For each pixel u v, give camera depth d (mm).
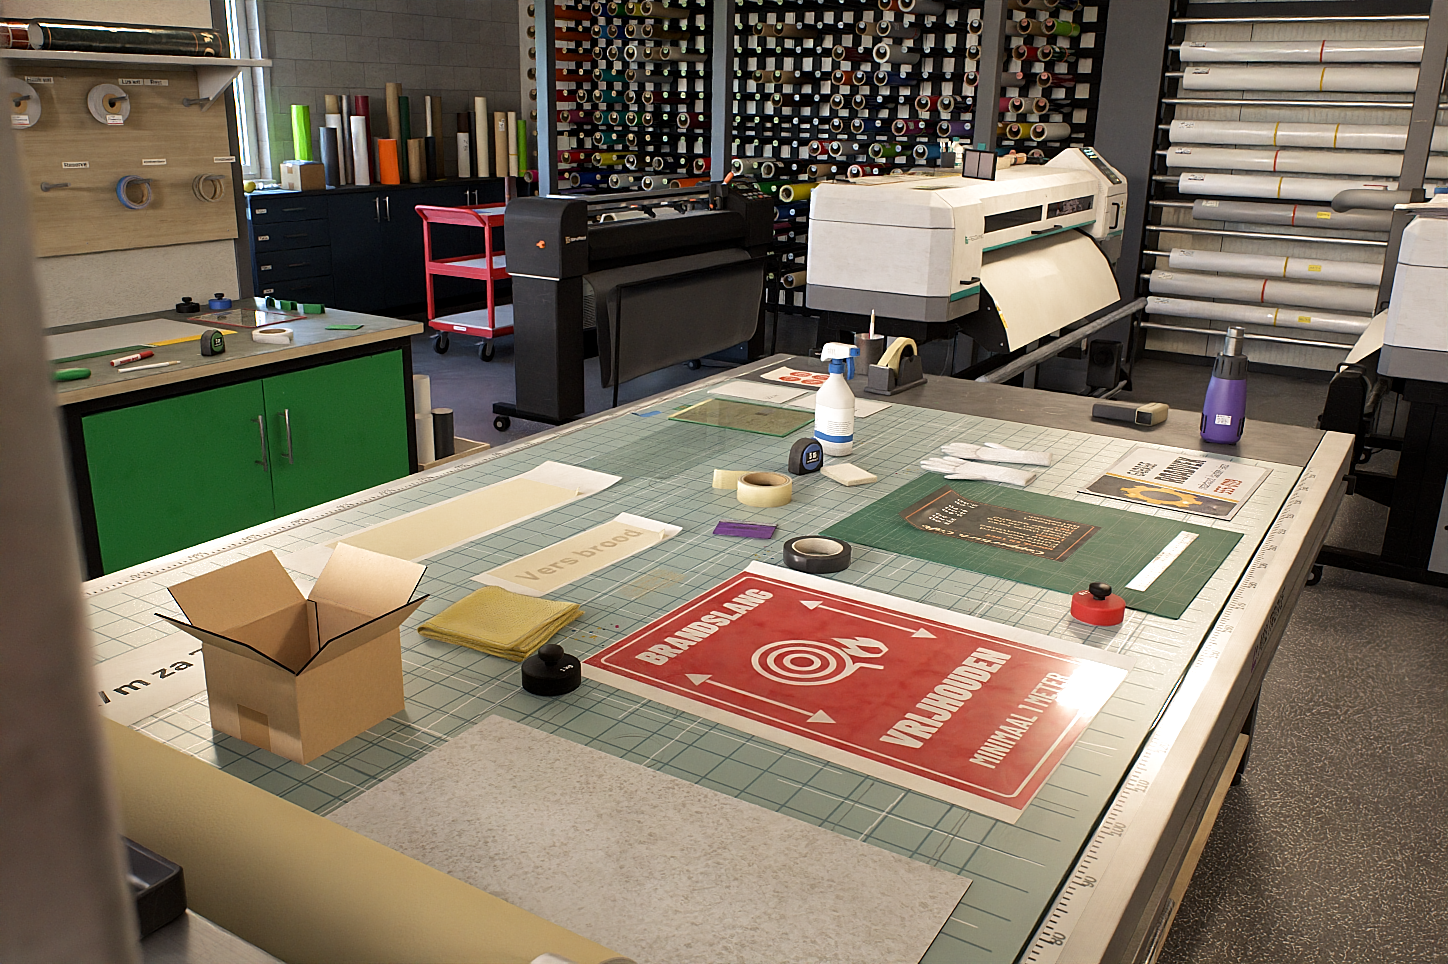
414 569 1470
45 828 98
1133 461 2537
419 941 652
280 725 1346
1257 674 1747
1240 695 1664
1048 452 2602
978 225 4620
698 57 9101
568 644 1651
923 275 4460
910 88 8489
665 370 7466
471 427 6114
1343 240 7087
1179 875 2409
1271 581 1919
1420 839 2820
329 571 1517
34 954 99
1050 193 5439
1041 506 2244
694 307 6349
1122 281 7788
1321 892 2622
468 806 1267
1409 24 6890
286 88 8367
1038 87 8059
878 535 2078
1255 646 1719
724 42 7393
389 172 8782
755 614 1756
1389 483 4088
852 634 1697
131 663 1570
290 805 784
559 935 662
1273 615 1867
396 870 708
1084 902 1139
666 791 1302
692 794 1297
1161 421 2854
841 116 8790
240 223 4344
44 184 3710
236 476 3541
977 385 3203
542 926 669
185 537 3431
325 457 3811
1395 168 6828
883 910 1118
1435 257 3602
